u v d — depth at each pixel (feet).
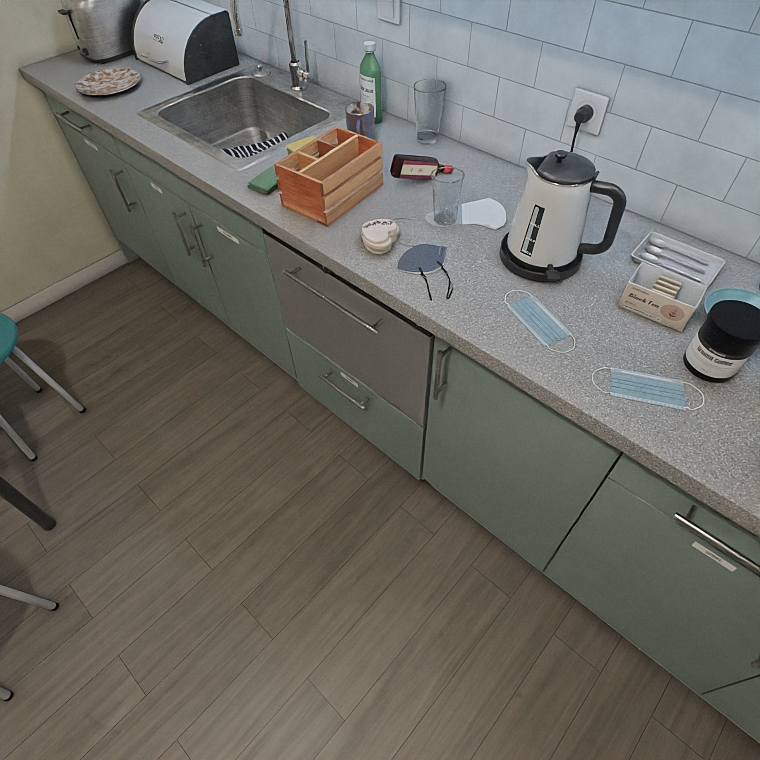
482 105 4.569
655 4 3.308
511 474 4.243
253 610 5.211
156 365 7.239
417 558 5.504
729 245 3.855
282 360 6.353
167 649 5.005
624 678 4.783
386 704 4.692
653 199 4.037
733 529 2.939
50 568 5.511
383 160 4.784
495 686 4.763
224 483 6.091
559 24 3.760
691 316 3.302
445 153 4.841
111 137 5.877
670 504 3.170
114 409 6.784
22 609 5.259
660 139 3.752
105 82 5.918
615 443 2.992
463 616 5.139
